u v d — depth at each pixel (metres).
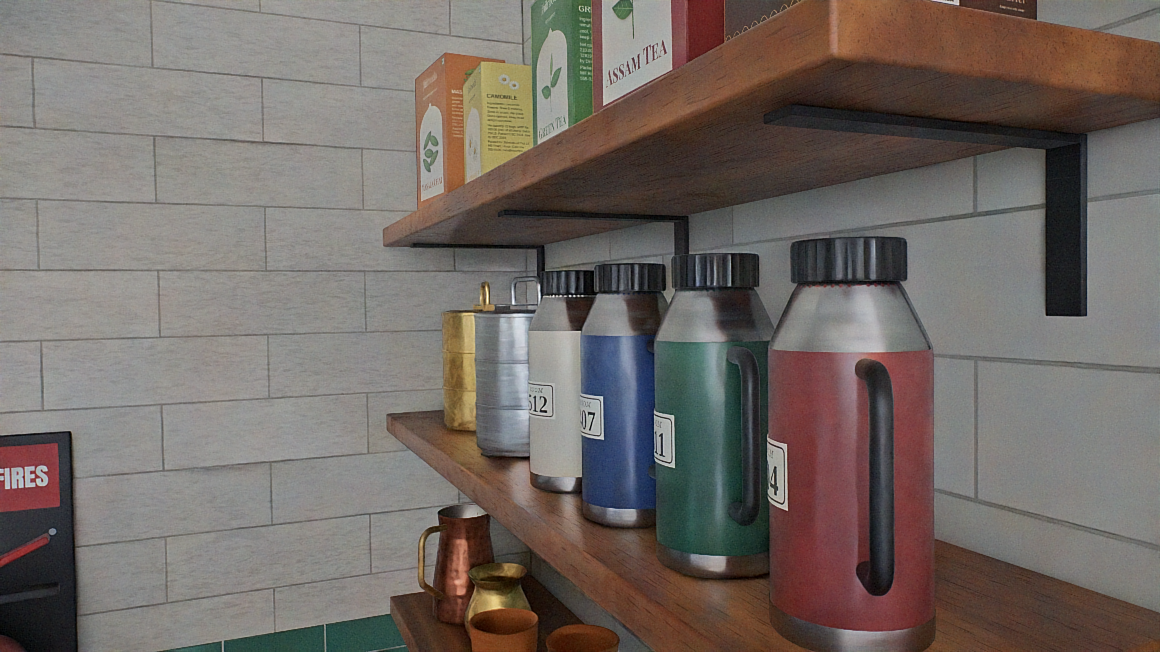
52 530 1.143
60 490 1.147
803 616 0.408
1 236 1.128
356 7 1.312
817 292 0.412
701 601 0.478
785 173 0.623
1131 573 0.469
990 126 0.454
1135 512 0.466
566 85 0.719
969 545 0.573
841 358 0.393
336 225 1.305
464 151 1.100
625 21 0.610
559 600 1.322
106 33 1.174
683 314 0.526
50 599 1.145
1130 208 0.465
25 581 1.133
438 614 1.231
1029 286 0.525
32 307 1.144
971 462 0.570
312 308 1.293
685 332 0.519
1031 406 0.526
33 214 1.143
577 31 0.703
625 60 0.612
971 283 0.567
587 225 1.017
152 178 1.200
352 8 1.309
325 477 1.305
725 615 0.457
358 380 1.323
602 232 1.121
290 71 1.274
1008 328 0.540
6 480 1.122
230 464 1.249
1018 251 0.532
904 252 0.414
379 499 1.340
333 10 1.298
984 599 0.475
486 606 1.106
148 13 1.195
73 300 1.163
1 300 1.129
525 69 1.008
